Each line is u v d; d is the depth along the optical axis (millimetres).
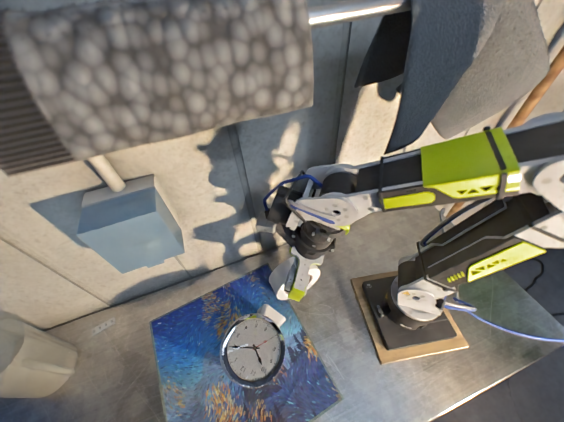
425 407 443
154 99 184
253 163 457
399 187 273
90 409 472
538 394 1121
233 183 473
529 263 1523
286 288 442
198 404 464
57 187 361
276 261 652
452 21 253
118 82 173
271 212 379
